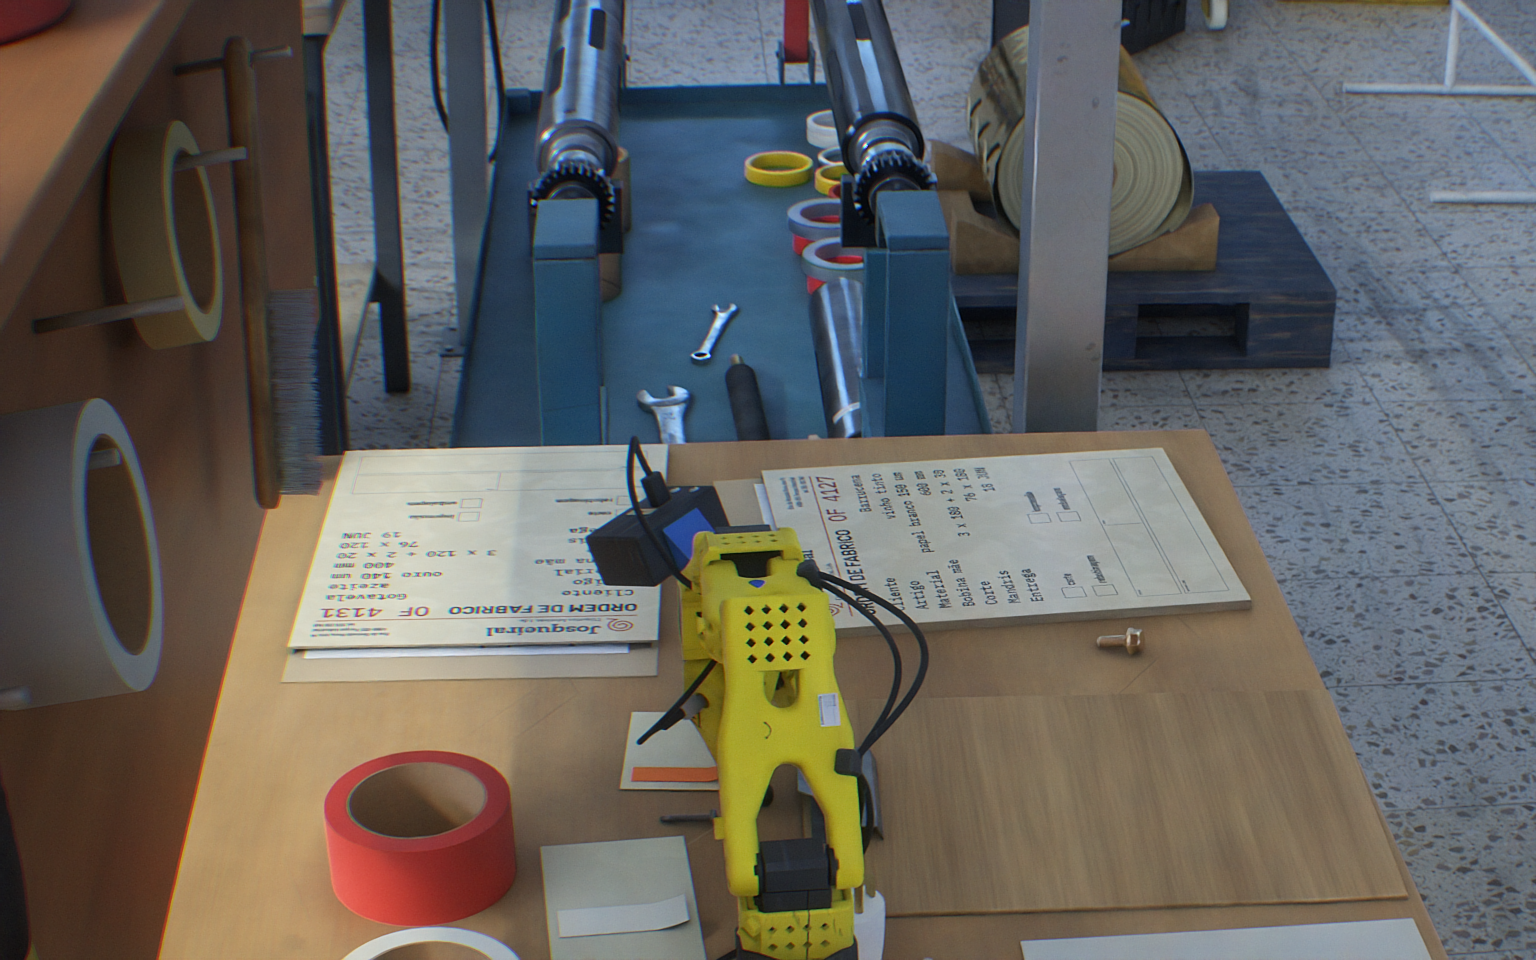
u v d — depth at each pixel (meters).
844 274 3.043
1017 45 4.442
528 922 1.399
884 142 2.273
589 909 1.411
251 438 1.338
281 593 1.703
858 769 1.225
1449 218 5.075
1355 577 3.726
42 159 0.665
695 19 6.050
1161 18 6.004
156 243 1.075
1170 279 4.311
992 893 1.447
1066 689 1.652
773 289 3.101
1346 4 6.439
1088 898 1.448
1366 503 3.937
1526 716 3.410
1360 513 3.907
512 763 1.538
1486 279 4.794
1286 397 4.265
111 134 0.729
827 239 3.119
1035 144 1.946
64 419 0.825
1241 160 5.308
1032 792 1.540
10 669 0.816
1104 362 4.306
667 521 1.443
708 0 6.201
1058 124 1.940
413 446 3.941
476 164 4.120
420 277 4.550
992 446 1.959
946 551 1.791
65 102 0.709
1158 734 1.605
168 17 0.815
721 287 3.099
